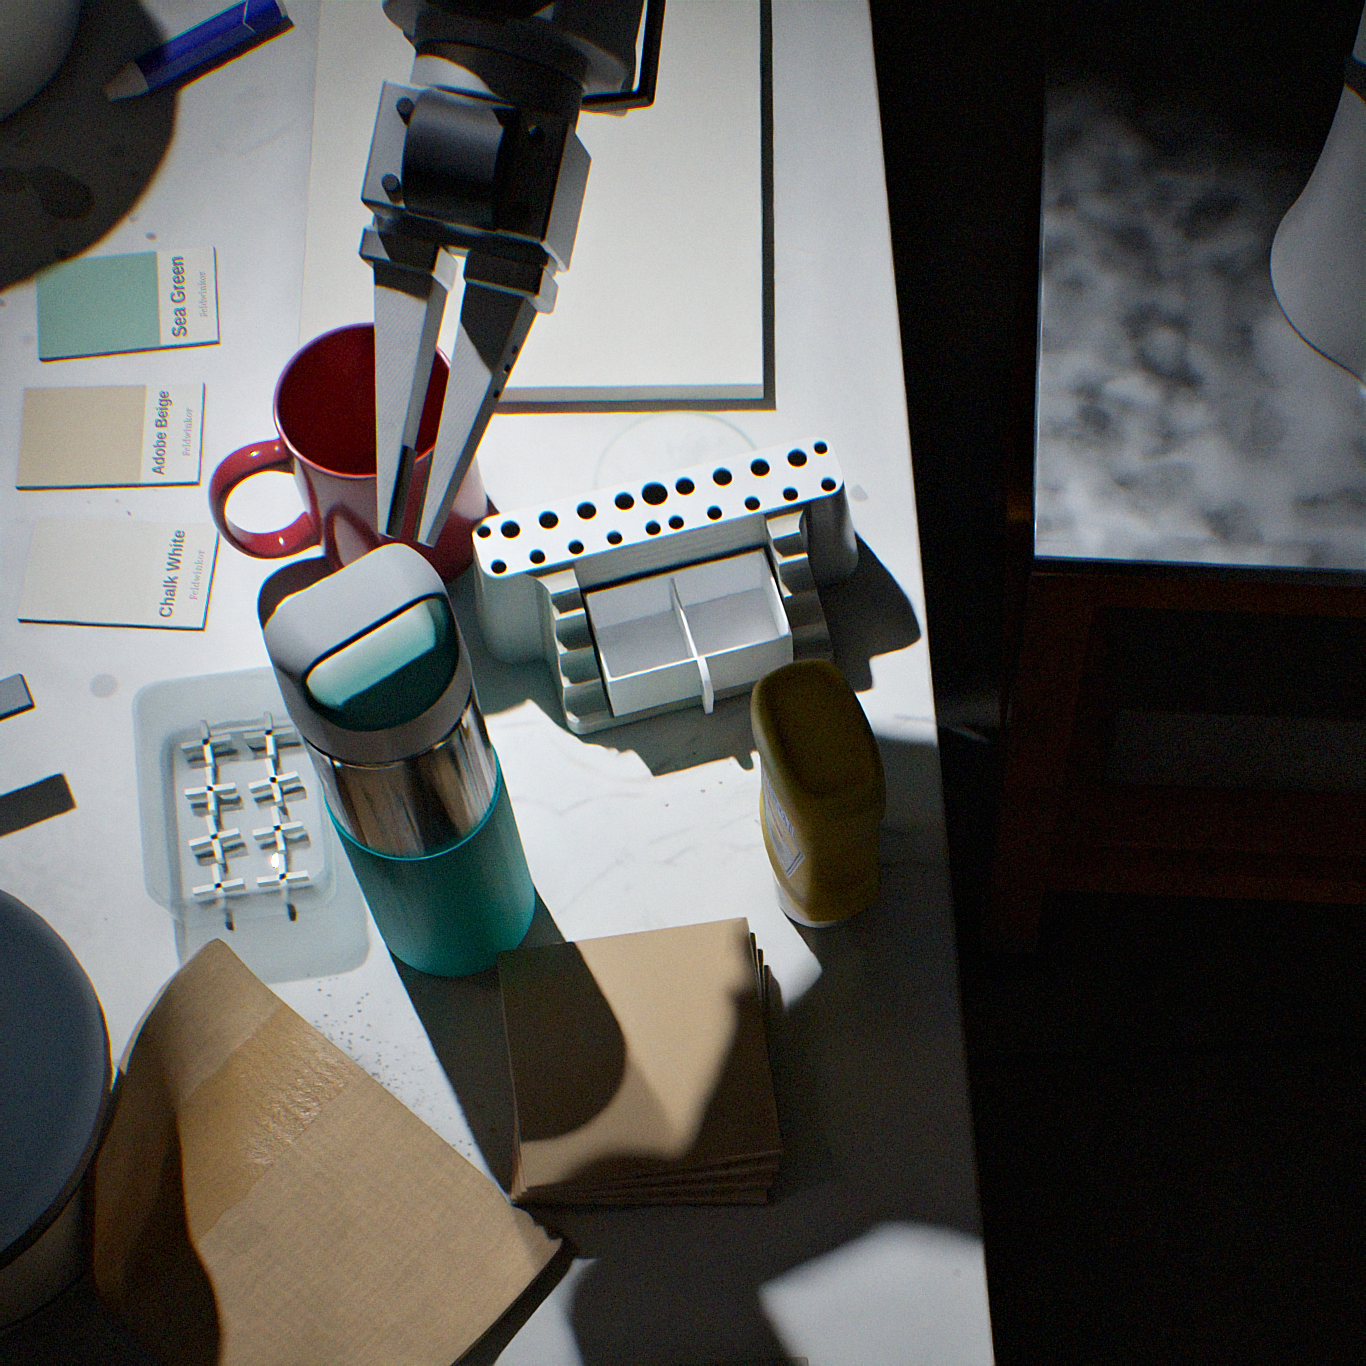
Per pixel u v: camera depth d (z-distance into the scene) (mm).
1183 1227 1861
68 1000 998
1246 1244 1857
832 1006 1121
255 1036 1107
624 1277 1079
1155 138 1455
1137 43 1478
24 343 1236
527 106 888
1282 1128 1888
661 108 1270
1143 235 1432
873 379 1232
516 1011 1090
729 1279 1079
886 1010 1121
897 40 2226
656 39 927
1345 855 1723
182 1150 1082
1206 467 1381
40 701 1170
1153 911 1947
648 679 1138
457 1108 1104
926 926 1134
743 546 1153
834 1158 1097
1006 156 2185
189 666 1177
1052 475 1379
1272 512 1371
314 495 1125
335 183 1254
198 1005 1097
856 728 1004
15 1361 1065
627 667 1167
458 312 1229
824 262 1254
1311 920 1945
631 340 1224
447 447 917
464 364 911
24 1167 976
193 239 1257
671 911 1136
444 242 909
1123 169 1447
